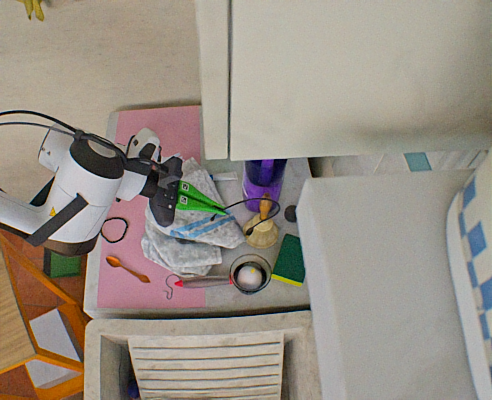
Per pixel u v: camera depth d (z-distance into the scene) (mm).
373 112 258
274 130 271
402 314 163
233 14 189
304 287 740
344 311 167
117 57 947
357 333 159
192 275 737
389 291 171
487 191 143
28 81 973
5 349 674
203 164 934
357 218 199
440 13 182
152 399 704
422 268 178
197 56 969
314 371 603
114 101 1082
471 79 228
